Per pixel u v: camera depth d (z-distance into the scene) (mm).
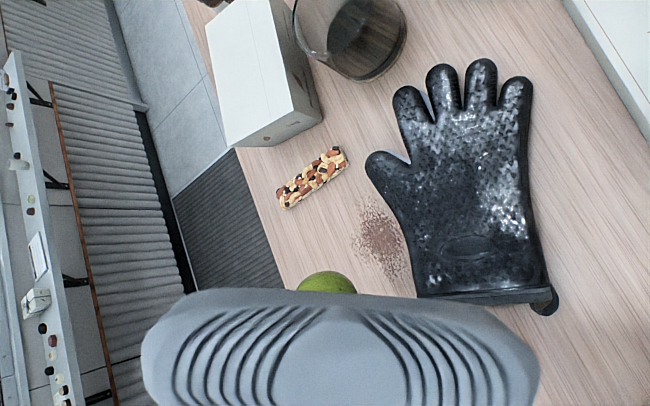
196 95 1955
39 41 1841
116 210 1718
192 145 1959
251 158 615
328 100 534
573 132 370
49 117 1682
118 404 1354
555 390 371
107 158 1822
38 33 1854
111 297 1516
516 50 401
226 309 85
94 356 1368
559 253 373
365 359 79
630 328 341
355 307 89
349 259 506
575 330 364
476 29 424
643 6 315
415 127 434
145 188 1899
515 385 79
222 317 84
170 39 2100
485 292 385
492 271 382
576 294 364
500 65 409
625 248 345
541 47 388
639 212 340
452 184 408
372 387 80
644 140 340
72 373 1161
